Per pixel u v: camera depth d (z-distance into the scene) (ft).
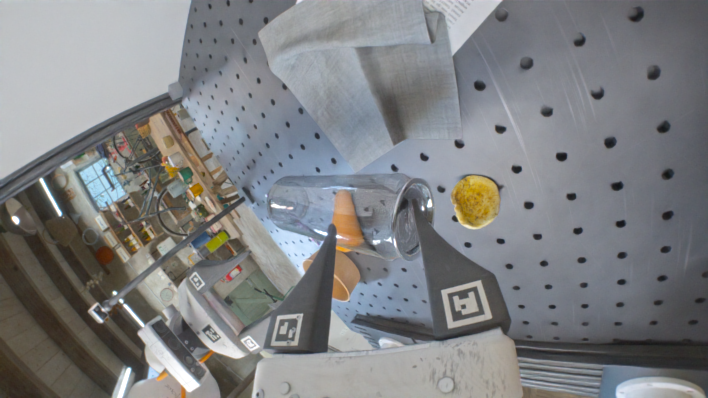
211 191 4.776
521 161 0.737
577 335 0.909
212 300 0.835
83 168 10.461
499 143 0.756
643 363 0.600
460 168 0.908
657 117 0.380
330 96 1.084
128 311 9.208
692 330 0.472
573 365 0.865
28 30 0.563
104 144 6.546
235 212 7.800
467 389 0.199
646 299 0.591
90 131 1.519
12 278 3.581
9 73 0.617
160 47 1.437
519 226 0.868
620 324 0.719
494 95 0.680
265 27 1.047
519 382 0.188
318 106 1.163
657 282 0.539
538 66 0.546
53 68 0.830
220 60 1.422
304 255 2.362
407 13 0.661
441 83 0.763
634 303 0.635
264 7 0.979
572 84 0.508
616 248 0.621
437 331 0.286
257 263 16.470
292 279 13.272
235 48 1.269
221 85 1.582
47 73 0.818
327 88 1.067
